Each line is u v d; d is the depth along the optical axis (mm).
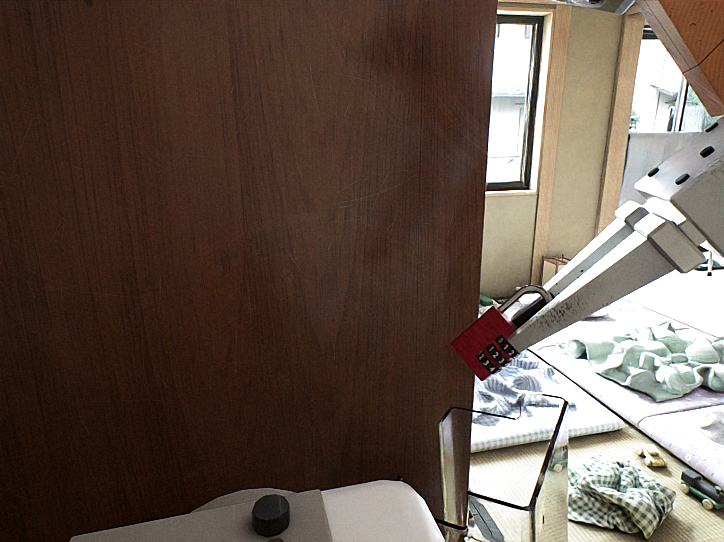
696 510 1516
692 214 219
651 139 3527
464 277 422
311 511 163
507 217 3275
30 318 345
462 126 385
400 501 170
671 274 3962
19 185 322
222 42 328
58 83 312
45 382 359
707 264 4146
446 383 447
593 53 3111
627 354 2263
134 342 367
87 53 311
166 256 356
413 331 424
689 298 3396
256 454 418
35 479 377
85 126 322
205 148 343
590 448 1807
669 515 1496
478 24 367
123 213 341
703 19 217
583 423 1876
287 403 412
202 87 332
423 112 374
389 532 156
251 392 402
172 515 414
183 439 398
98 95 319
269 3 329
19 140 315
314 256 384
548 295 281
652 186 252
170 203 347
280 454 424
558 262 3239
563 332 2693
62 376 361
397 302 412
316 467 437
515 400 1967
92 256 344
